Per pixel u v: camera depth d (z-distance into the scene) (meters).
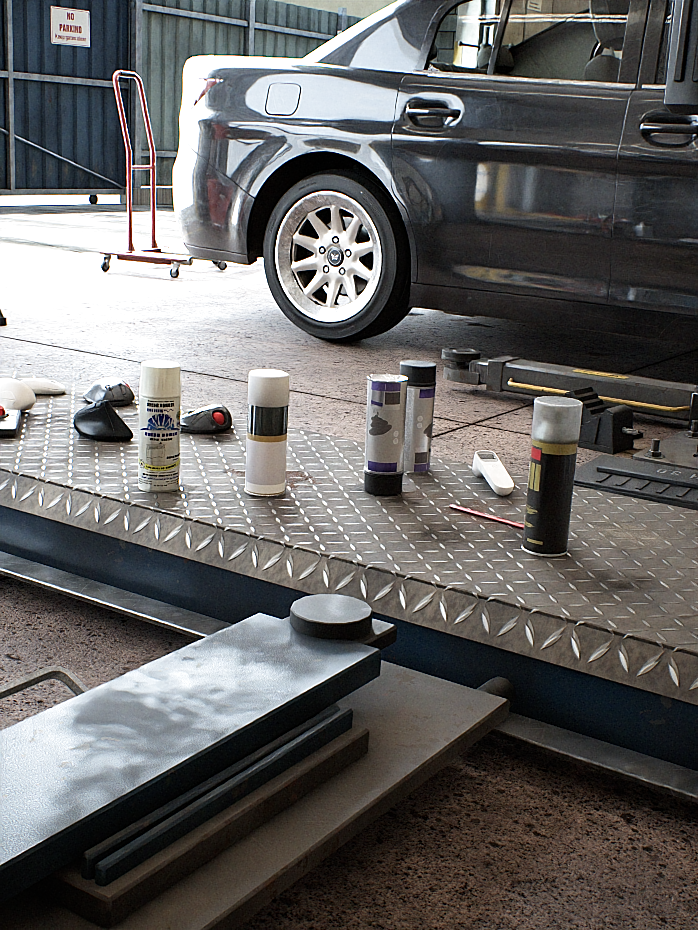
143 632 1.896
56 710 1.263
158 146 12.135
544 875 1.322
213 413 2.440
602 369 4.383
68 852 1.060
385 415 2.031
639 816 1.449
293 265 4.653
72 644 1.839
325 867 1.314
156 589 1.924
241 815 1.180
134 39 11.518
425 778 1.360
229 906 1.087
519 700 1.603
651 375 4.316
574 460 1.784
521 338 4.989
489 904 1.266
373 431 2.044
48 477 2.069
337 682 1.384
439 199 4.211
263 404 1.985
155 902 1.087
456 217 4.193
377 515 1.959
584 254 3.996
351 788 1.293
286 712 1.307
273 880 1.133
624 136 3.849
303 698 1.331
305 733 1.295
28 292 5.533
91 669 1.758
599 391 3.565
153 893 1.086
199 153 4.817
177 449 2.019
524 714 1.603
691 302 3.841
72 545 2.009
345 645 1.462
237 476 2.136
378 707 1.480
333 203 4.498
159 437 1.992
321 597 1.554
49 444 2.280
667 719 1.495
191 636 1.800
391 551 1.792
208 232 4.862
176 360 4.118
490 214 4.125
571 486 1.793
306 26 13.723
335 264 4.576
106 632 1.888
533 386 3.603
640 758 1.490
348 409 3.521
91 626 1.908
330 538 1.835
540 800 1.472
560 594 1.656
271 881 1.131
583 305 4.040
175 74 12.148
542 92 4.006
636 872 1.337
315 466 2.228
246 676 1.365
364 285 4.613
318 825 1.221
